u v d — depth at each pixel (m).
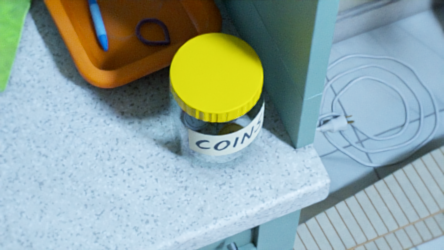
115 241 0.849
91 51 0.931
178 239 0.851
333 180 1.873
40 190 0.871
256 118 0.829
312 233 1.697
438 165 1.755
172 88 0.808
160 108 0.908
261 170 0.880
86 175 0.877
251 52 0.816
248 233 1.000
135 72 0.890
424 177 1.745
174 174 0.878
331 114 1.922
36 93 0.915
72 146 0.890
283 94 0.862
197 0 0.930
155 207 0.864
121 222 0.857
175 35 0.939
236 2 0.908
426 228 1.808
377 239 1.798
